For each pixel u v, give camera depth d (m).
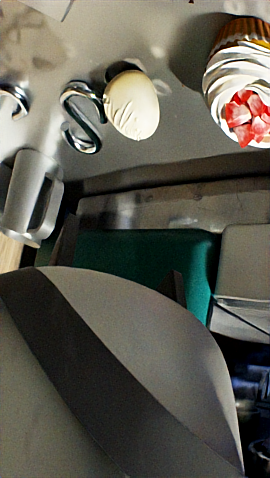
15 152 0.386
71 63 0.207
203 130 0.242
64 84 0.233
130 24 0.162
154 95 0.182
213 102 0.144
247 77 0.122
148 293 0.058
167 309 0.057
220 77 0.134
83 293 0.050
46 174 0.362
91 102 0.230
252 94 0.127
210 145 0.258
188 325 0.057
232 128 0.156
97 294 0.051
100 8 0.153
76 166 0.379
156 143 0.282
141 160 0.321
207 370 0.052
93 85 0.227
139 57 0.187
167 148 0.285
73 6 0.154
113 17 0.159
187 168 0.307
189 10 0.140
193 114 0.227
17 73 0.227
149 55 0.183
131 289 0.056
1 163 0.430
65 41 0.185
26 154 0.361
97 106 0.232
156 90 0.214
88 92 0.221
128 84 0.176
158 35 0.165
